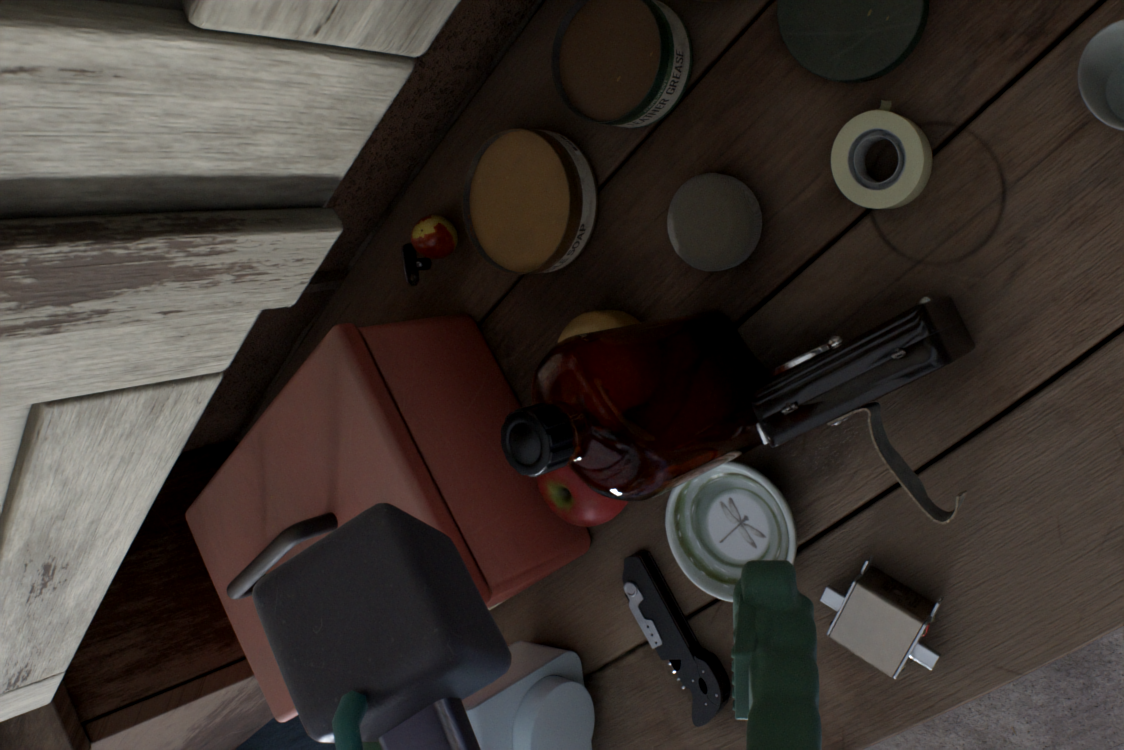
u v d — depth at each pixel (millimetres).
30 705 442
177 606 814
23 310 169
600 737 683
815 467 539
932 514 439
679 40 533
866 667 533
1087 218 420
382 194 731
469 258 697
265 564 622
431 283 728
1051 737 1276
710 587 573
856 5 467
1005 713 1321
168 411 262
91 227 166
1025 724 1301
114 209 174
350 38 173
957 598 491
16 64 129
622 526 639
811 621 228
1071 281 430
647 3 520
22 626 338
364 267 779
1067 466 443
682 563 583
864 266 501
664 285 589
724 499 573
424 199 720
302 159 198
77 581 332
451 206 701
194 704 785
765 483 536
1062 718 1262
